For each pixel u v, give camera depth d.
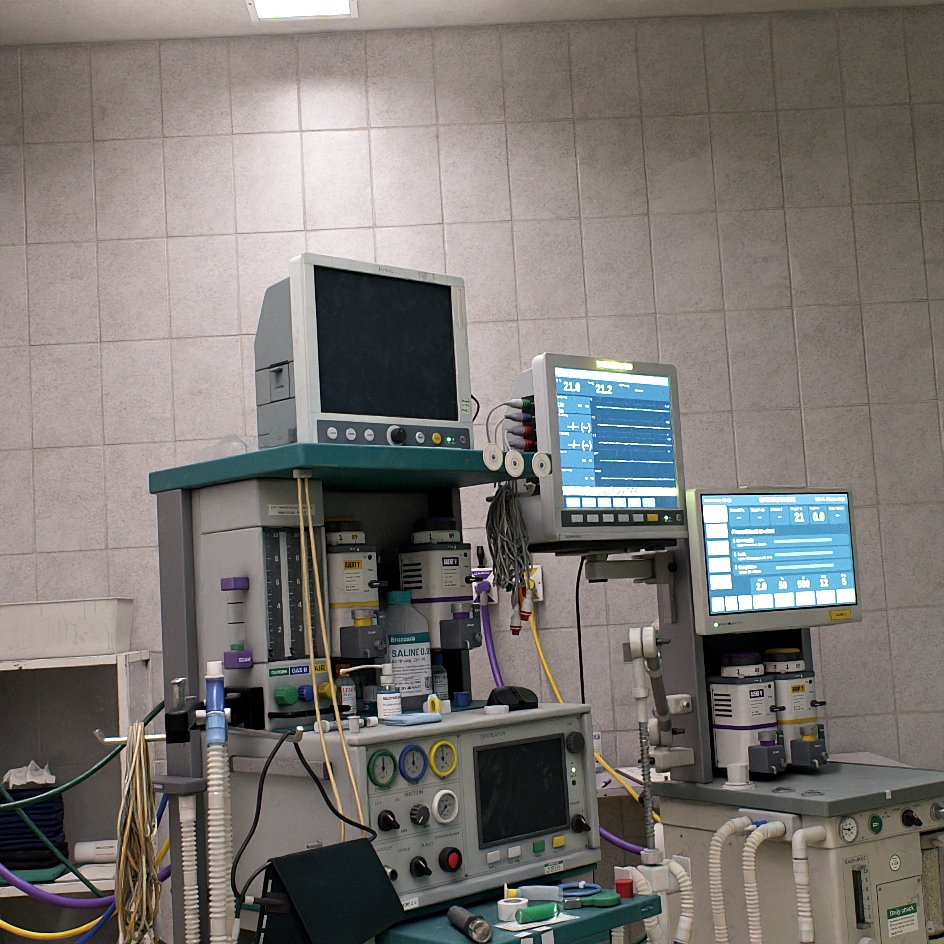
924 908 2.789
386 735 2.182
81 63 4.153
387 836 2.176
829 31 4.234
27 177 4.115
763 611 3.021
